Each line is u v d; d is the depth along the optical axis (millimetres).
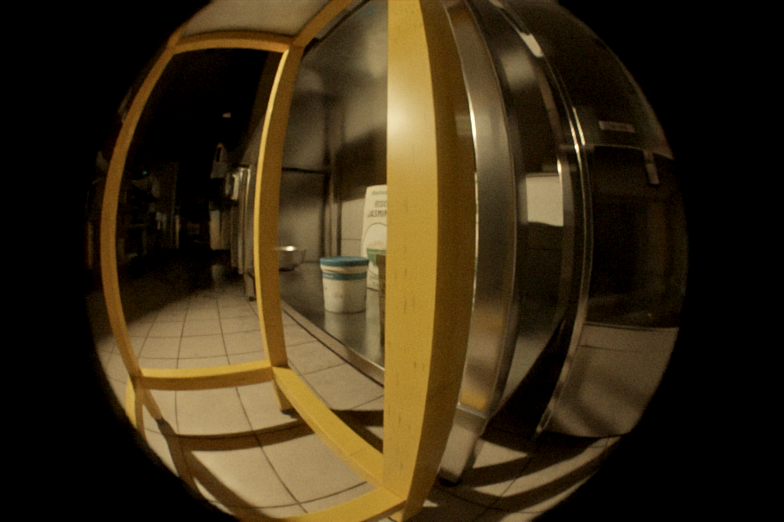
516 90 500
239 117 3255
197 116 2999
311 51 410
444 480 233
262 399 453
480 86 191
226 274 2091
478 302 216
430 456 134
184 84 1803
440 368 123
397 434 138
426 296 119
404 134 125
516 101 562
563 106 552
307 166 1446
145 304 837
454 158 118
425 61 108
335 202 1606
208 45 226
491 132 193
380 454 210
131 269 1713
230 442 269
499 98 179
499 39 302
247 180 1242
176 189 3326
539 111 578
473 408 212
